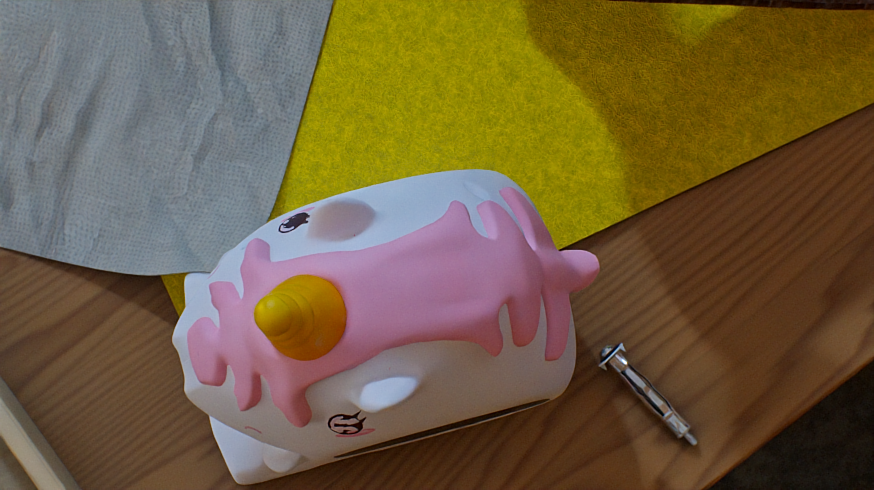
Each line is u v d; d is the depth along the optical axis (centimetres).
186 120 63.6
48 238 63.2
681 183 63.5
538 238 54.8
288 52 64.1
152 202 63.1
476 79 64.1
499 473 62.2
